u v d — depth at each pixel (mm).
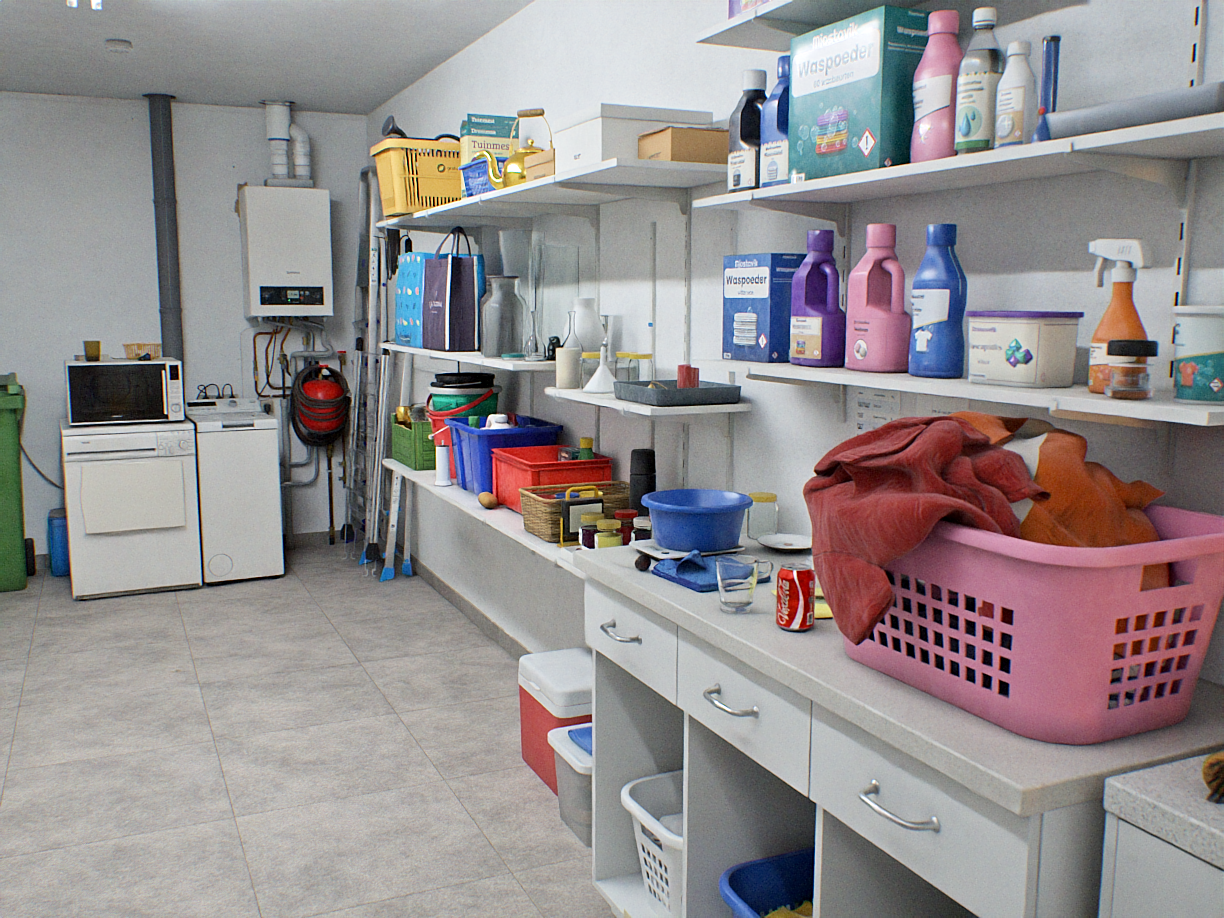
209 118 6191
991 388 1739
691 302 3089
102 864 2925
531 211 3865
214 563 5754
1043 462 1579
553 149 3043
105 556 5476
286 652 4693
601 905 2735
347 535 6394
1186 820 1215
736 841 2263
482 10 4157
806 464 2626
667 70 3138
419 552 5989
